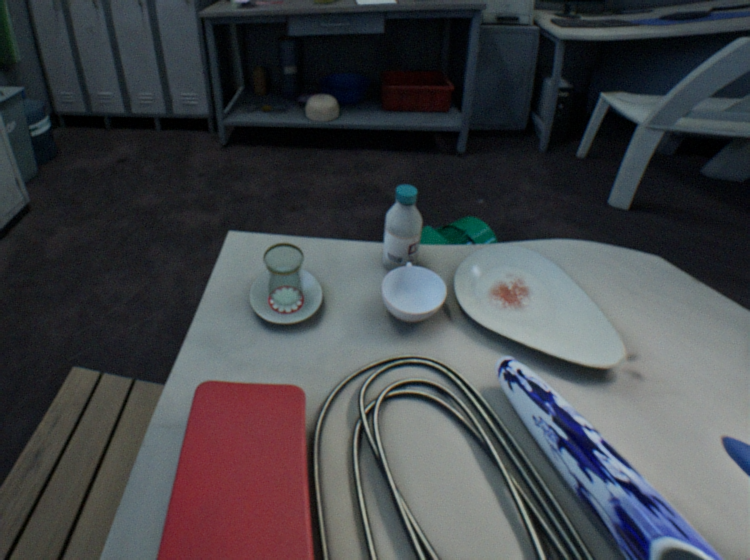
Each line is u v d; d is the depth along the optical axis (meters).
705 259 1.491
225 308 0.605
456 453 0.394
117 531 0.376
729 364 0.509
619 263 0.593
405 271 0.593
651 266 0.596
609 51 2.323
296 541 0.314
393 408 0.420
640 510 0.357
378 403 0.415
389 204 1.939
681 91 1.470
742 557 0.408
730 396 0.485
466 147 2.368
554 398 0.393
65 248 1.787
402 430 0.403
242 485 0.331
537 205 1.767
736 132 1.511
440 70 2.735
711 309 0.558
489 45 2.241
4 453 1.038
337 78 2.831
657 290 0.564
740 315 0.561
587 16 2.280
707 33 1.930
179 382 0.478
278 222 1.878
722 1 2.246
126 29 2.629
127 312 1.437
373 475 0.379
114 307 1.460
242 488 0.330
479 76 2.318
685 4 2.306
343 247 0.710
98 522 0.583
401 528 0.363
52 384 1.131
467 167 2.170
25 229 1.915
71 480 0.615
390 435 0.399
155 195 2.153
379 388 0.446
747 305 1.373
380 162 2.295
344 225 1.825
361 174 2.196
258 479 0.332
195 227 1.888
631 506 0.358
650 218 1.634
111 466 0.613
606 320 0.496
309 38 2.894
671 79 2.008
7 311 1.393
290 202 2.012
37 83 2.859
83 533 0.583
